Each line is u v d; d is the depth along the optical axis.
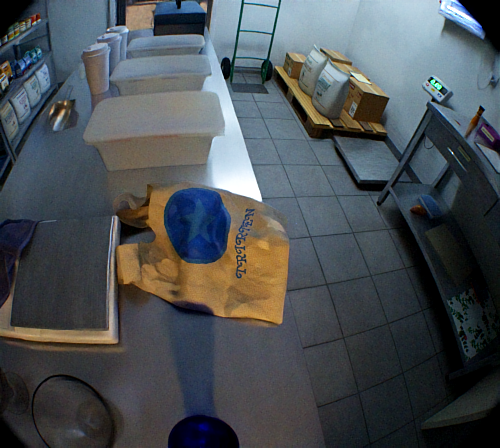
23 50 1.769
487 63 1.025
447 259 1.367
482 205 0.959
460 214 1.607
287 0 2.148
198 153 0.533
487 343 1.060
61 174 0.506
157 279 0.399
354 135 2.248
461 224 1.603
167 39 0.803
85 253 0.360
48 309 0.300
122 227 0.454
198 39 0.819
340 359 1.191
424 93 1.758
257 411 0.315
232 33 2.418
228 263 0.425
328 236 1.620
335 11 2.269
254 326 0.390
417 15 1.487
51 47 1.824
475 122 1.220
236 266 0.422
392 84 2.119
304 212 1.703
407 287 1.477
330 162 2.046
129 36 1.122
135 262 0.365
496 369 1.040
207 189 0.442
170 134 0.462
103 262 0.358
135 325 0.362
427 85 1.555
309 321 1.295
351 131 2.207
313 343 1.230
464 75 1.283
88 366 0.311
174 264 0.420
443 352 1.229
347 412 1.028
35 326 0.281
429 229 1.517
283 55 2.723
